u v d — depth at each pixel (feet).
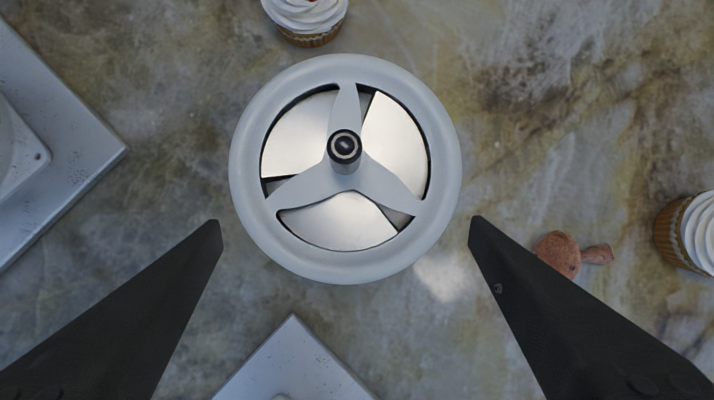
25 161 0.928
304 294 0.949
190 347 0.934
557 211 0.975
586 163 0.989
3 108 0.922
